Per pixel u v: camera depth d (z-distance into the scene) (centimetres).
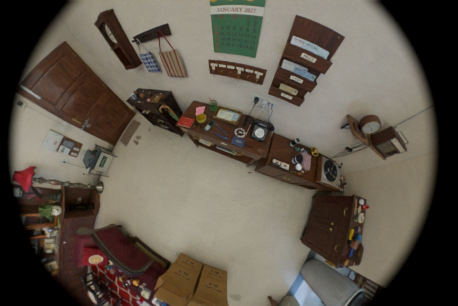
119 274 49.2
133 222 120.9
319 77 39.0
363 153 56.2
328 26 15.2
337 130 60.6
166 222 126.0
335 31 14.9
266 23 27.7
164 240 113.7
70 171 79.8
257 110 92.7
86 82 73.7
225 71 65.0
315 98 52.1
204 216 131.5
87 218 89.3
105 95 118.9
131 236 108.5
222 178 152.3
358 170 78.8
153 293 45.9
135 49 56.9
